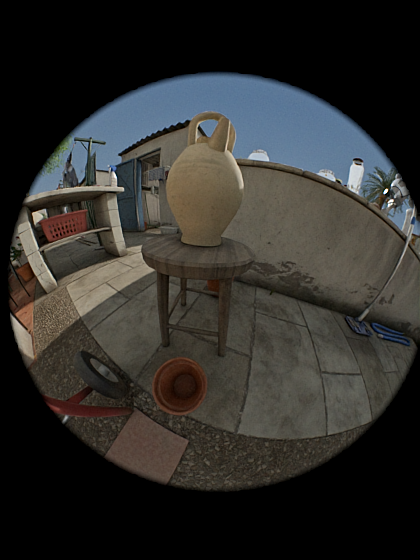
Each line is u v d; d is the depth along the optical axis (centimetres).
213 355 39.0
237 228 69.1
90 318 38.0
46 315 24.5
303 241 57.7
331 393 22.4
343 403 16.6
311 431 12.6
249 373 34.1
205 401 24.8
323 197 39.6
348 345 41.3
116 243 93.8
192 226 19.0
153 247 18.6
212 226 19.3
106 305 47.8
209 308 60.8
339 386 23.6
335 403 18.2
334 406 17.3
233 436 15.9
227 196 15.1
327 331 52.1
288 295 81.4
